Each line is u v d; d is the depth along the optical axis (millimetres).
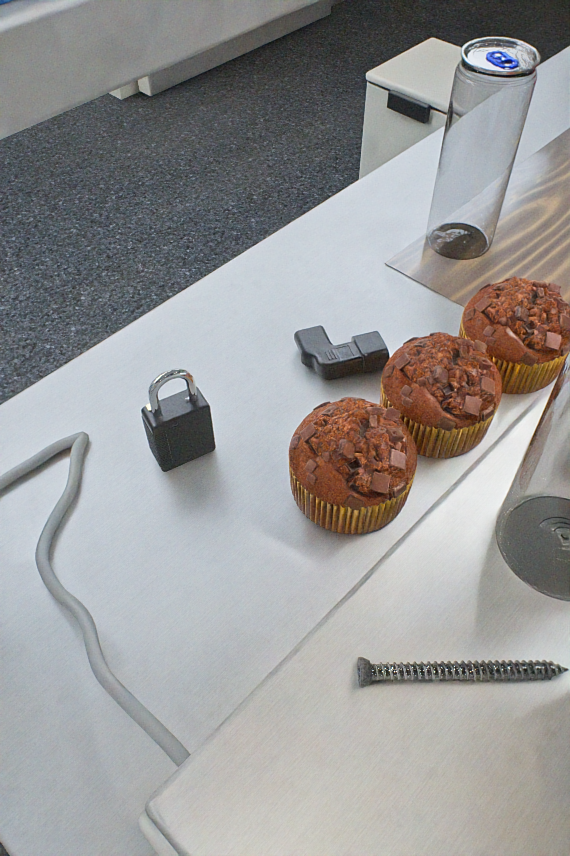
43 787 346
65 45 135
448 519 320
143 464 469
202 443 462
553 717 265
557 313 478
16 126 136
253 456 472
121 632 395
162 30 148
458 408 435
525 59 496
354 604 294
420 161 702
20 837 333
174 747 315
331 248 615
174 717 366
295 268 598
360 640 284
